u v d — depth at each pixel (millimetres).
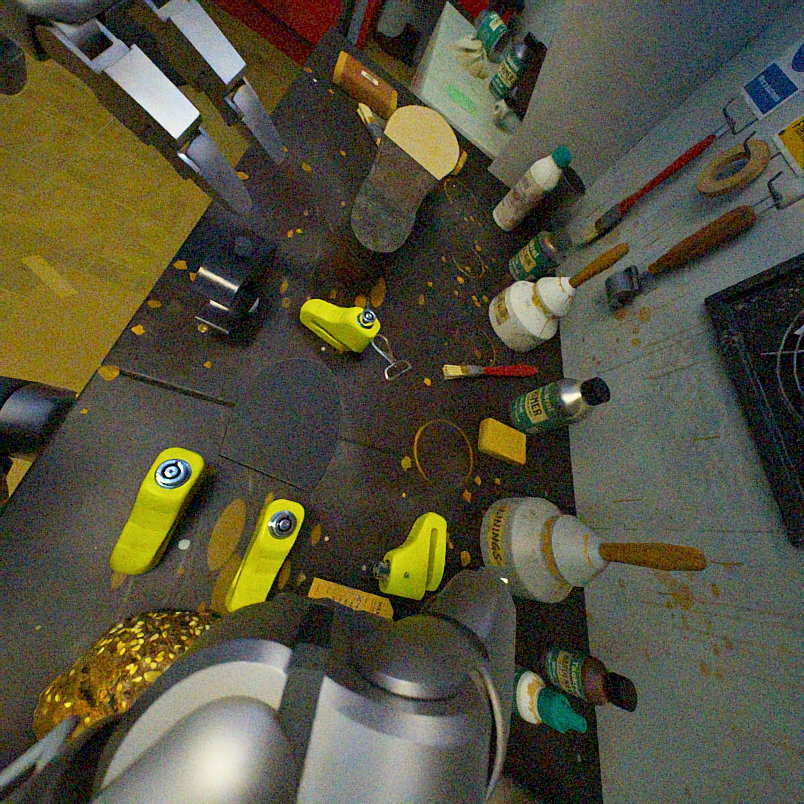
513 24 1930
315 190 436
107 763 72
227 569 257
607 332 544
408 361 420
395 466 361
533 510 364
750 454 342
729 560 330
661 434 421
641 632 373
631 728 354
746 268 401
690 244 437
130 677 188
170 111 167
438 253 528
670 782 315
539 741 341
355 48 603
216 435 283
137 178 1219
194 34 176
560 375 591
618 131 619
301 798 76
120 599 223
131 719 76
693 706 319
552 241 558
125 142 1240
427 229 534
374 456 352
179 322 298
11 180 1017
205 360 298
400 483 357
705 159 496
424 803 75
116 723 98
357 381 372
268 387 313
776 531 309
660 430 424
